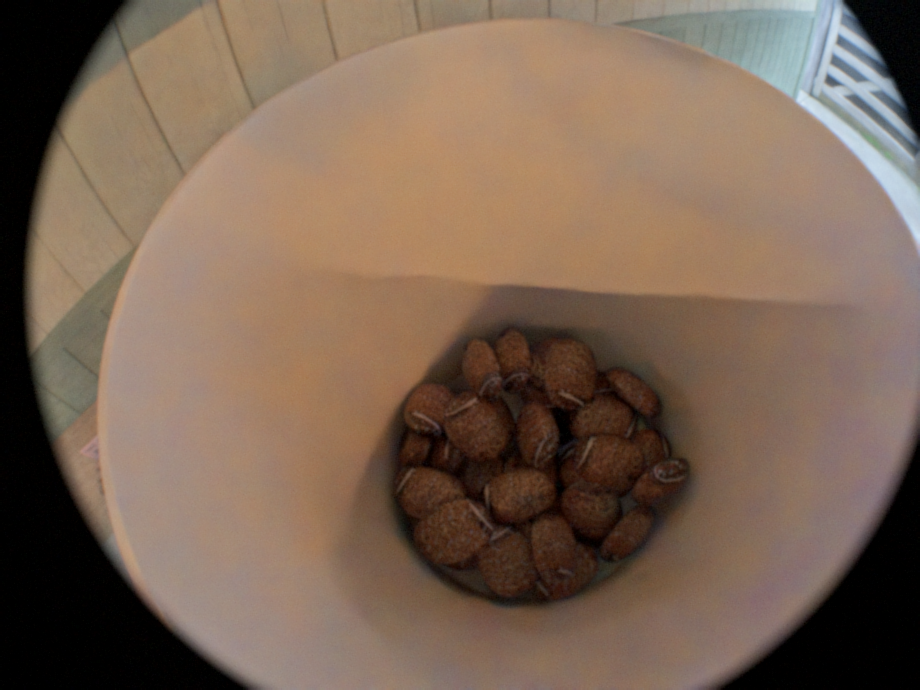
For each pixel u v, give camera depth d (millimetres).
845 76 2051
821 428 141
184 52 301
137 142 324
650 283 306
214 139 401
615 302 347
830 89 2283
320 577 139
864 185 115
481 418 342
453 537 277
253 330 182
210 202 144
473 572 331
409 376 375
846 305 137
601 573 319
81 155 269
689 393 314
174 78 313
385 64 187
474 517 286
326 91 176
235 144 149
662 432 373
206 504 102
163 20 255
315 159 193
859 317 126
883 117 1959
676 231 257
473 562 294
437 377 419
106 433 71
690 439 312
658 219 262
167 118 337
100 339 416
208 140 396
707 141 198
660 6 684
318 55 418
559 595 279
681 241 259
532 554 287
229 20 313
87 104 241
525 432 350
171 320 123
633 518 298
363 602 147
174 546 71
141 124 315
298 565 131
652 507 309
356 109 194
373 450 327
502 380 360
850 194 126
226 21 311
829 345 149
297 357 222
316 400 242
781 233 181
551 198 286
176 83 319
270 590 97
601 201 277
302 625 91
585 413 352
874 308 115
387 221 258
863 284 124
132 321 100
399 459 358
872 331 115
